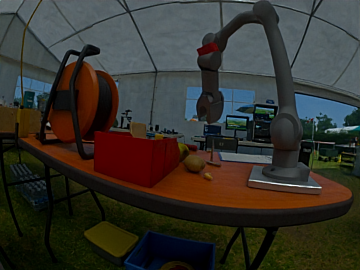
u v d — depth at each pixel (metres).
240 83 2.856
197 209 0.180
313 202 0.145
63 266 0.400
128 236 0.714
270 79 2.663
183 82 3.196
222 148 1.872
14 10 1.270
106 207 1.225
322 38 1.367
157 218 1.193
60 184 1.411
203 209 0.178
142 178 0.231
